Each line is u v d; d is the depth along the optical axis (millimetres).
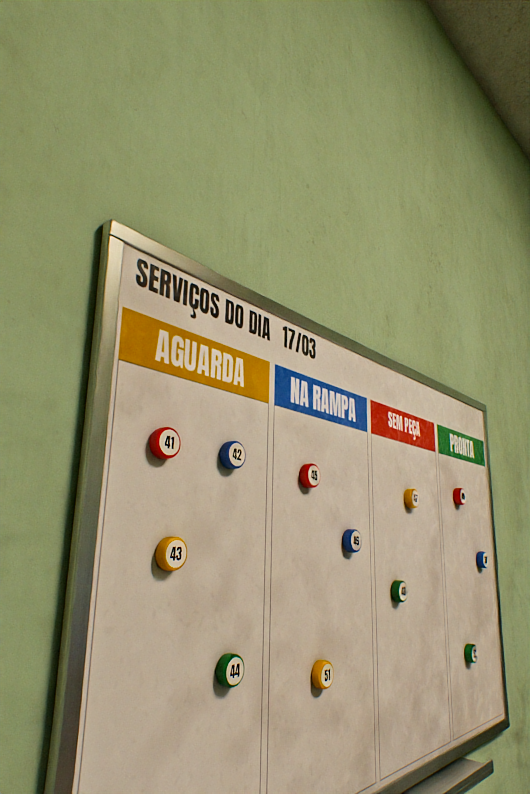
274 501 788
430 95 1487
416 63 1443
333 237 1031
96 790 542
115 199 672
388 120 1273
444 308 1370
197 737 637
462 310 1455
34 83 612
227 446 716
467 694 1145
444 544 1163
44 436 565
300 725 766
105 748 553
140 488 624
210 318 743
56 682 541
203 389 715
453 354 1374
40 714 526
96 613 565
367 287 1102
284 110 966
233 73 875
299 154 983
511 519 1509
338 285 1023
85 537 563
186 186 764
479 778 1003
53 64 633
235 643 698
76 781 528
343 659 856
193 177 777
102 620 569
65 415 585
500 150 1899
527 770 1345
